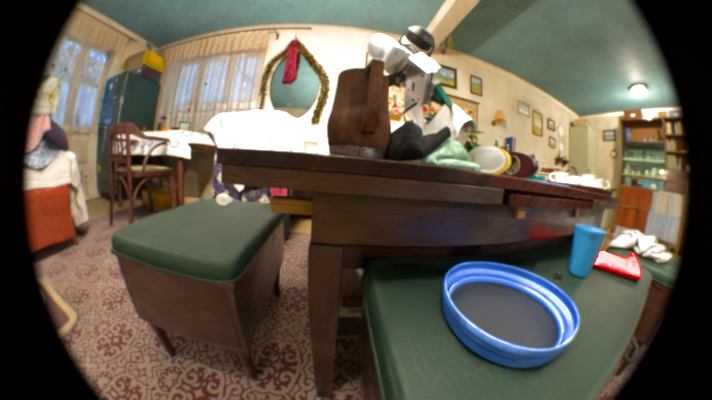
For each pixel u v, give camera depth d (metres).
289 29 1.861
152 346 0.248
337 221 0.245
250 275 0.345
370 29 1.912
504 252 0.364
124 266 0.206
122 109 1.080
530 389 0.061
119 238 0.196
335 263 0.251
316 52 1.932
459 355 0.122
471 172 0.214
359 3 1.483
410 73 0.428
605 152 1.813
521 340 0.115
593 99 1.594
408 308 0.197
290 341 0.474
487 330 0.141
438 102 0.428
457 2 1.107
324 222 0.244
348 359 0.436
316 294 0.254
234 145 1.003
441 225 0.259
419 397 0.088
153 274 0.225
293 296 0.702
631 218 0.698
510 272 0.223
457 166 0.301
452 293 0.214
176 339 0.324
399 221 0.253
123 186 1.247
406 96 0.976
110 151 0.683
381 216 0.250
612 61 0.691
